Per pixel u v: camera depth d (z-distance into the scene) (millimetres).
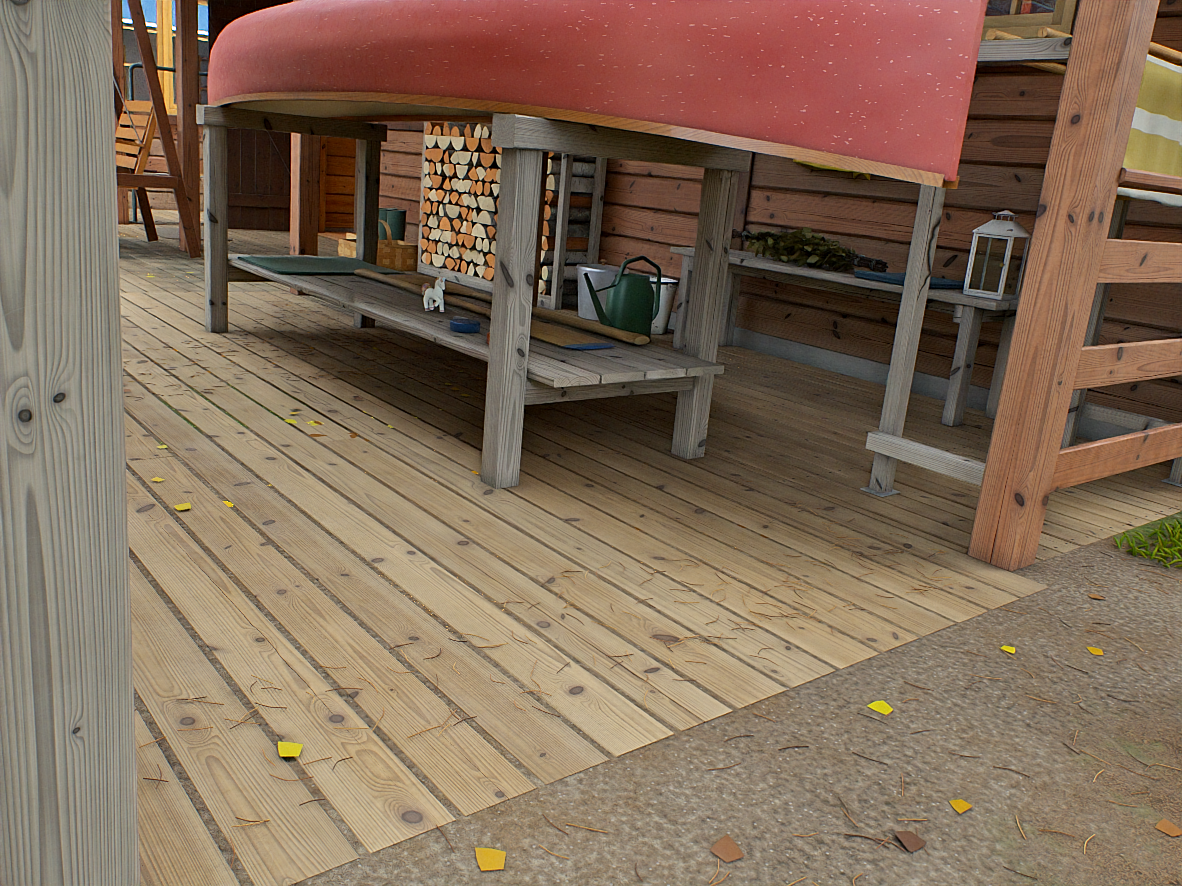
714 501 2412
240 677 1433
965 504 2580
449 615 1684
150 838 1092
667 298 4801
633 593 1841
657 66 1960
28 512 788
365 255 4195
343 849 1103
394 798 1198
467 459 2562
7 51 701
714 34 1886
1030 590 2034
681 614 1771
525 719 1394
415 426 2824
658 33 1955
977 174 3721
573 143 2221
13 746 828
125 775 897
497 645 1596
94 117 745
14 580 795
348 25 2727
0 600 792
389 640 1582
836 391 3880
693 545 2109
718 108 1900
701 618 1763
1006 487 2123
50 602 817
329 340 3942
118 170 6490
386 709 1386
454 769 1265
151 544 1861
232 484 2220
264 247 7068
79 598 830
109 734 877
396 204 7280
